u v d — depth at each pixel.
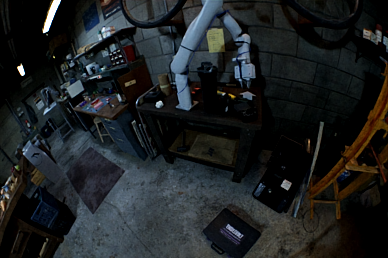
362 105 0.522
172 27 0.946
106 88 1.965
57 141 2.403
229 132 1.454
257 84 1.019
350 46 0.362
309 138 1.031
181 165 1.497
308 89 0.809
